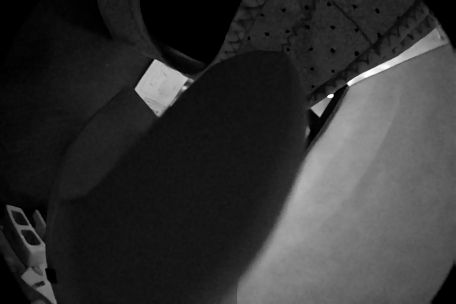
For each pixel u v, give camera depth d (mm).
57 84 63
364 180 1133
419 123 609
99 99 145
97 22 61
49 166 90
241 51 69
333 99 1915
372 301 375
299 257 1341
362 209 1019
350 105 1649
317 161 1860
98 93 136
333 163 1605
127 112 68
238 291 1672
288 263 1404
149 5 77
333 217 1276
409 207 558
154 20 94
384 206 813
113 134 60
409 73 690
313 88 67
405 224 531
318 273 1031
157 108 350
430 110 448
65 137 109
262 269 1643
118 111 61
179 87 395
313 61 54
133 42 97
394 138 914
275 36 52
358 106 1507
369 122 1285
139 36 85
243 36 59
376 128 1170
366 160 1192
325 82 60
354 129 1479
